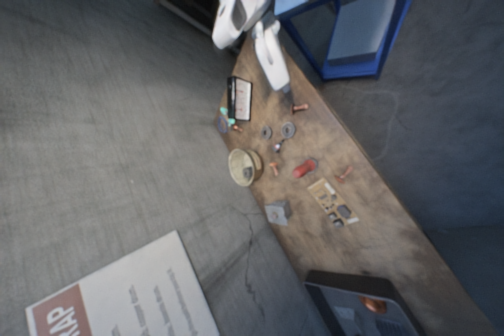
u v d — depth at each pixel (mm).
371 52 651
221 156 657
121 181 373
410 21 688
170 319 306
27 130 312
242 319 394
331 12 885
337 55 740
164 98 609
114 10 681
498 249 582
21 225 251
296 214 501
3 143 283
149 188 407
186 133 592
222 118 667
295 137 422
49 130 334
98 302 260
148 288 308
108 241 307
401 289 333
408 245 301
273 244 597
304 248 518
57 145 330
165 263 346
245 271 466
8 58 350
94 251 289
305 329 500
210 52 1174
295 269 587
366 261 373
